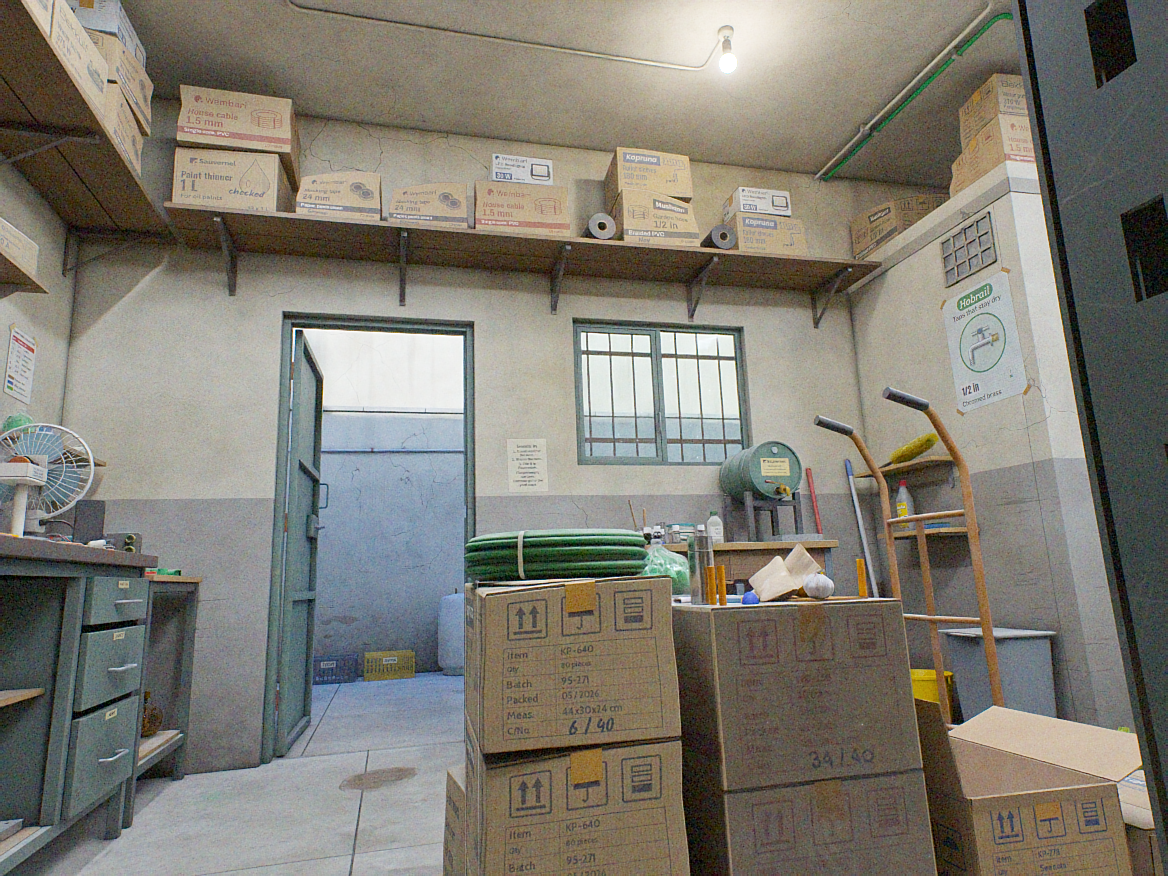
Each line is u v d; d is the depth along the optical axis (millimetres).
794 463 3670
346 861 2036
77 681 2001
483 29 3266
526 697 1087
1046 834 1258
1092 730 1495
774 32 3353
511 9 3160
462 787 1600
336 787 2798
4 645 1959
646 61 3488
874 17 3293
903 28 3368
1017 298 3241
